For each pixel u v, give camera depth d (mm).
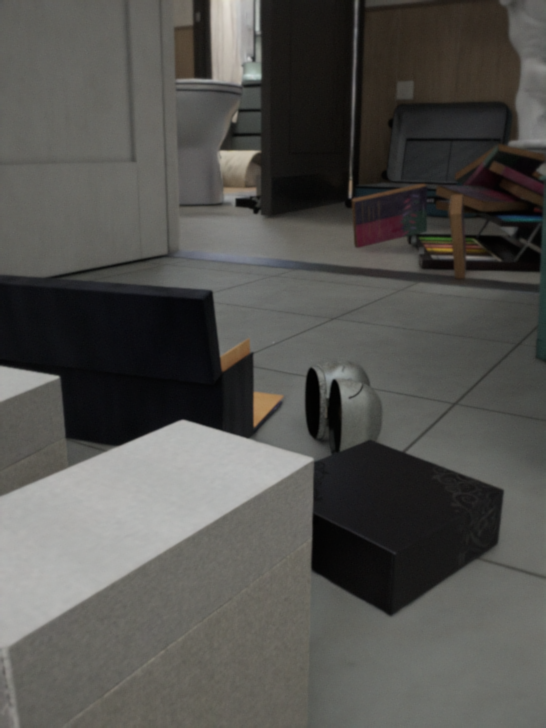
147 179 1740
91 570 218
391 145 3429
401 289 1440
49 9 1426
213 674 264
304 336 1076
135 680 228
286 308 1263
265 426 727
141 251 1761
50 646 196
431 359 961
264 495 271
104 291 590
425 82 3400
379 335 1083
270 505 276
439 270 1669
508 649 402
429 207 2978
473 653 399
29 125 1429
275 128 2853
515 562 488
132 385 649
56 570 218
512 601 445
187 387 630
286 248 2022
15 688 188
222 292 1401
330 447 660
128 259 1725
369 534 438
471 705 361
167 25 1763
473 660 393
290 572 298
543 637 412
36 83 1428
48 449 401
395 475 518
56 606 200
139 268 1677
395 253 1937
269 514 276
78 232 1571
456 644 406
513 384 860
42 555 226
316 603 443
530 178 1863
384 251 1974
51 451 403
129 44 1626
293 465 291
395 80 3473
